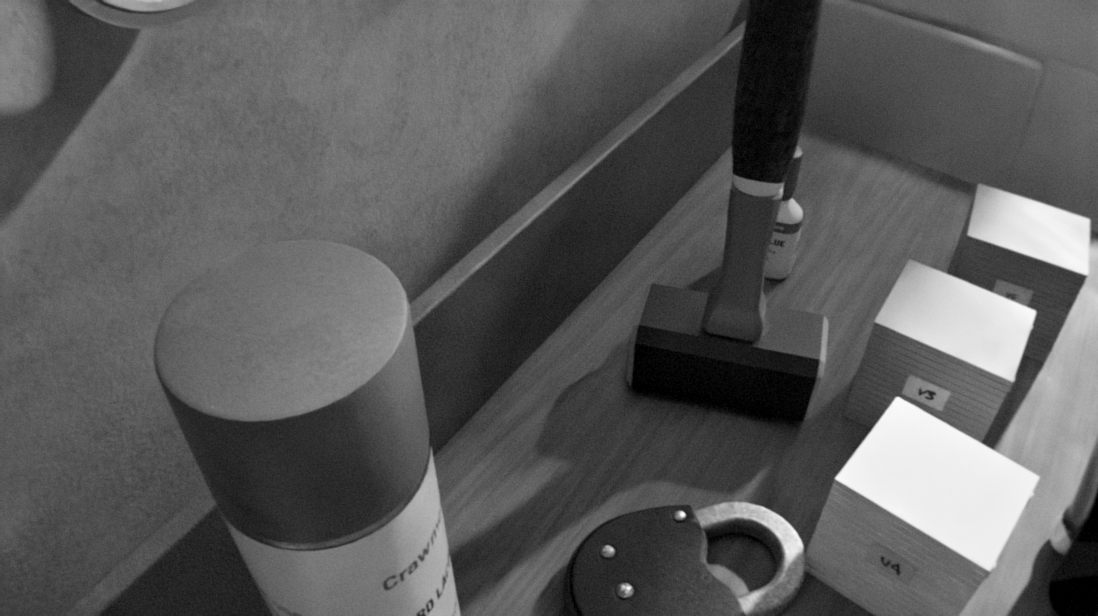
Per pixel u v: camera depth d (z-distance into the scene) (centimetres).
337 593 24.3
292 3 31.0
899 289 41.8
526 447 43.5
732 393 43.8
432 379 40.0
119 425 31.3
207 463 21.0
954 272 46.9
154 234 29.7
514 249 41.9
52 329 27.2
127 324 30.1
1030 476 33.3
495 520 40.3
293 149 34.1
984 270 45.8
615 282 52.5
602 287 52.2
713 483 41.8
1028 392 45.7
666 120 51.5
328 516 21.8
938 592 32.7
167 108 28.1
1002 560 37.9
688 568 36.5
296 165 34.6
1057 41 63.6
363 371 20.1
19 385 26.7
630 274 53.1
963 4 66.7
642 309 44.3
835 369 47.2
